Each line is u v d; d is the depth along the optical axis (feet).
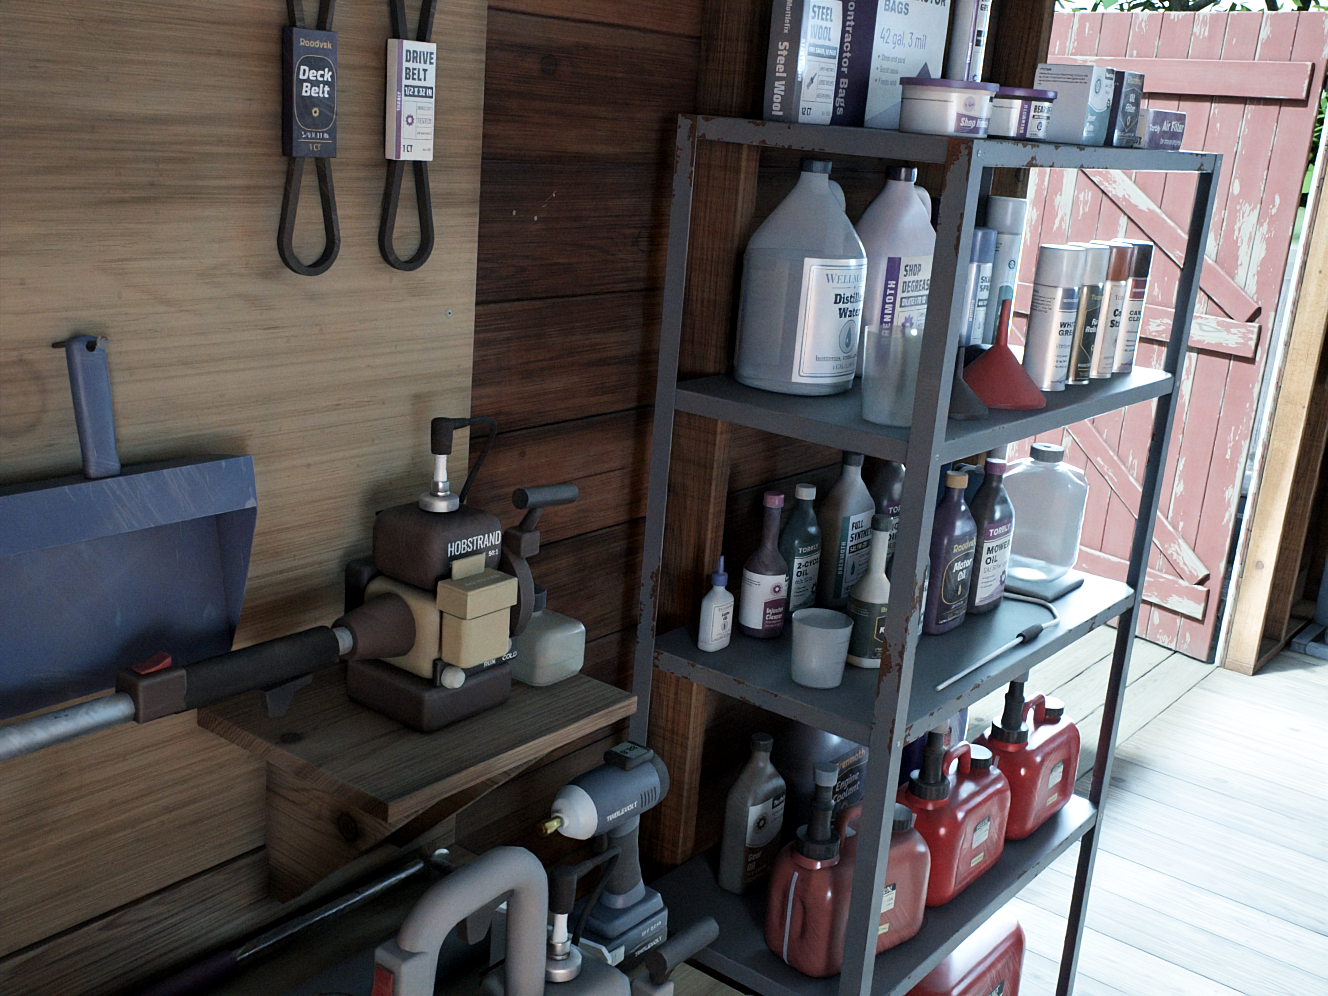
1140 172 16.350
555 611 6.387
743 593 6.595
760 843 6.898
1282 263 15.171
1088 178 16.885
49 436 3.921
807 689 6.068
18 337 3.789
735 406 5.887
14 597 3.812
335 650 4.232
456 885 3.323
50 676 3.899
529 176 5.638
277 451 4.541
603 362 6.264
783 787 6.976
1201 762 13.804
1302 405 15.343
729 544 7.412
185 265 4.131
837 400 6.090
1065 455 17.538
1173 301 16.193
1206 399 16.003
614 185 6.054
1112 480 16.973
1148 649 16.728
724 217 6.357
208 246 4.176
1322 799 13.250
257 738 4.349
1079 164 5.855
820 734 7.144
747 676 6.152
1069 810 8.091
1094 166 5.982
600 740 6.908
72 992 4.376
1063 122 6.254
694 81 6.320
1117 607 7.578
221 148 4.138
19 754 3.524
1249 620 16.054
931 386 5.320
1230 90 15.349
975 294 7.439
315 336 4.557
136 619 4.092
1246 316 15.463
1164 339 16.248
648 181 6.227
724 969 6.437
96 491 3.753
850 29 6.188
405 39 4.468
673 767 7.083
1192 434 16.181
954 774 7.204
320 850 4.694
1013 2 8.356
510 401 5.846
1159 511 16.567
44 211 3.768
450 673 4.397
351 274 4.615
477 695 4.576
